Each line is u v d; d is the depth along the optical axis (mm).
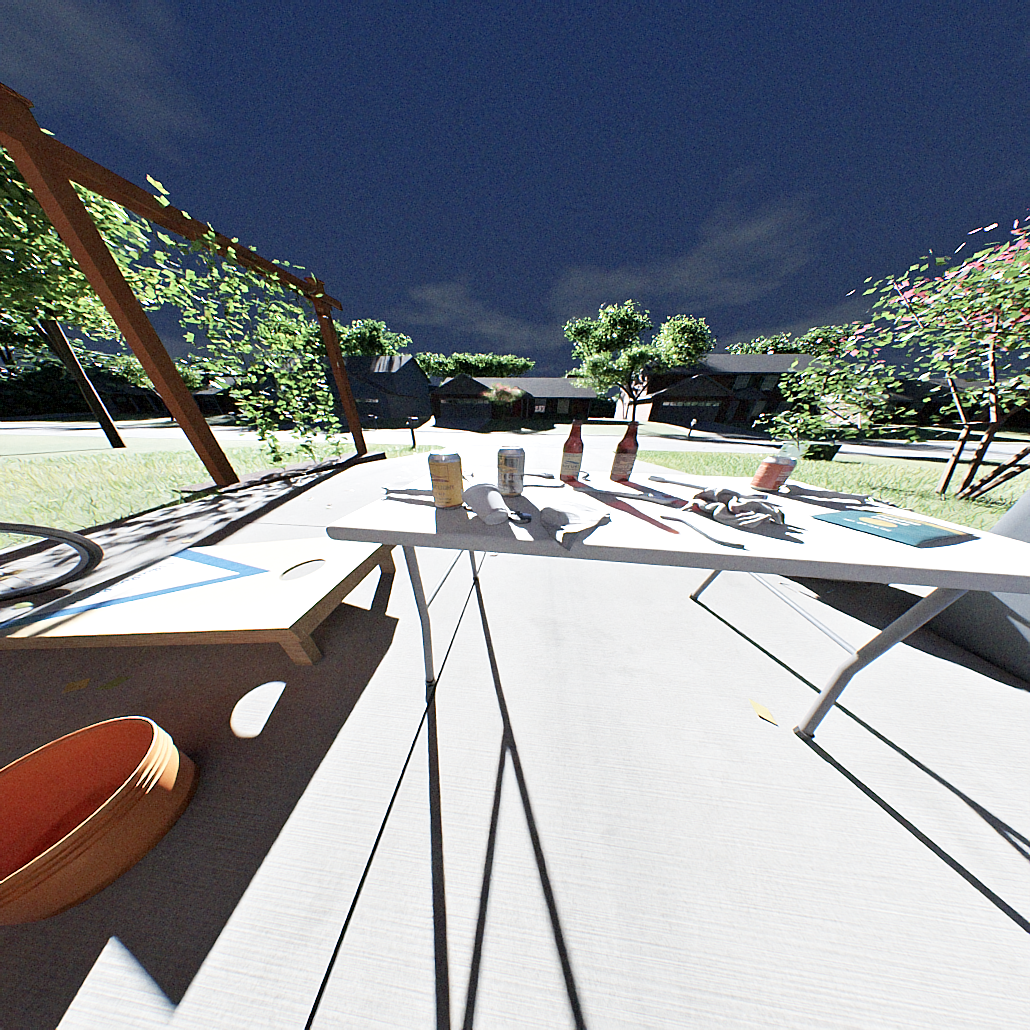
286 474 3340
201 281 2549
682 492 693
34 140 1628
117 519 1916
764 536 443
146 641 760
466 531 447
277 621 705
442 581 782
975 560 377
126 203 2104
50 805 483
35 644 813
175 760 519
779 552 392
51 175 1710
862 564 367
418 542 447
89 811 517
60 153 1716
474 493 478
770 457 680
